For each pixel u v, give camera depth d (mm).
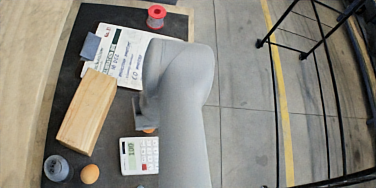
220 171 1604
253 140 1754
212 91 1840
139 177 633
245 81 1948
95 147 637
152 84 253
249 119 1817
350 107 2151
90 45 741
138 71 756
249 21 2245
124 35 798
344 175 901
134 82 738
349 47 2560
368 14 2786
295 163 1753
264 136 1788
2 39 228
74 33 763
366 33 2358
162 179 175
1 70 214
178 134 195
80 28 776
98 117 586
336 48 2463
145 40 808
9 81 213
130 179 625
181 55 252
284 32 2312
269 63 2089
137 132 684
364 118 2154
